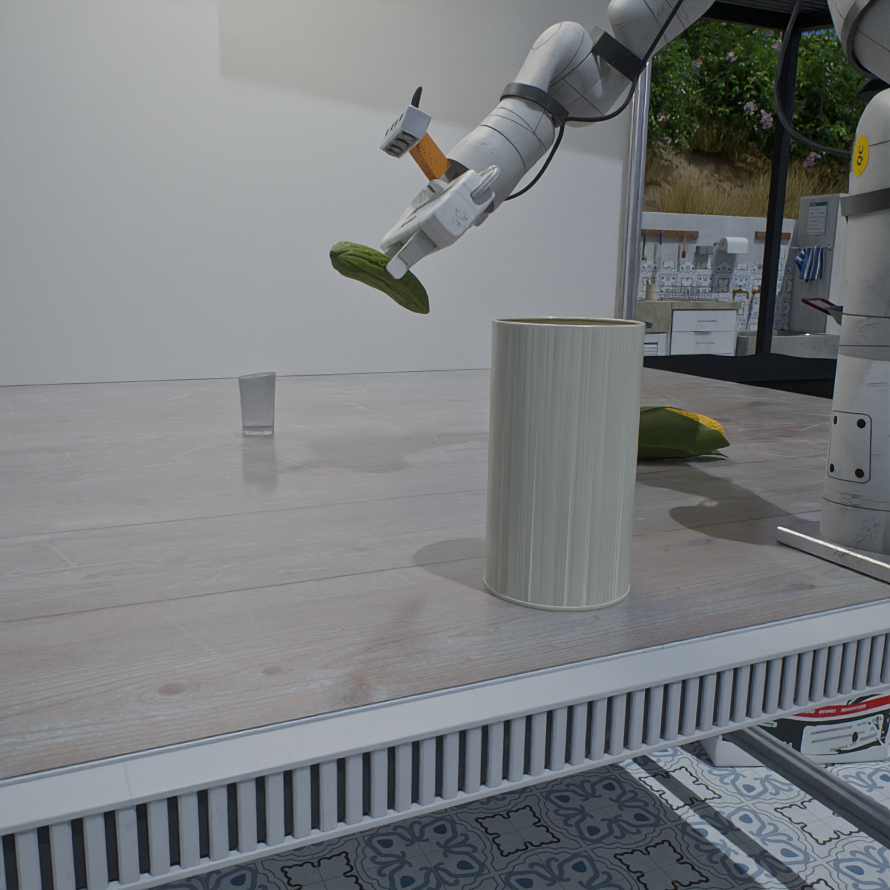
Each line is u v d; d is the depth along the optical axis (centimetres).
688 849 169.8
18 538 68.2
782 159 572.1
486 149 87.4
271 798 38.7
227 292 163.9
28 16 142.3
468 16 173.8
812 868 165.0
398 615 54.4
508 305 189.8
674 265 751.5
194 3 152.3
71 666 46.8
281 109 161.9
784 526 70.5
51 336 152.6
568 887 158.7
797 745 197.4
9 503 78.0
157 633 51.1
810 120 950.4
